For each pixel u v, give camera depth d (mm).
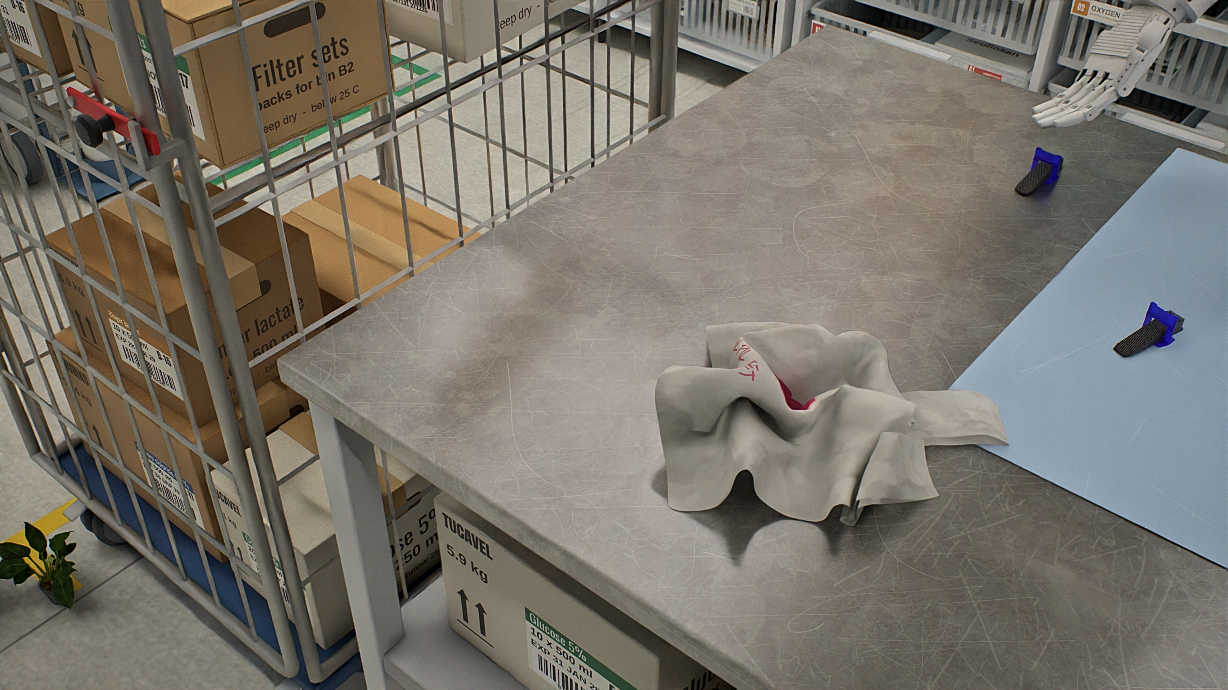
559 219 1281
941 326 1142
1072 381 1079
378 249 2127
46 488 2286
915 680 838
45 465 2013
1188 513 957
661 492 976
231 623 1764
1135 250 1237
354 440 1155
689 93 3506
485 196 3077
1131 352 1104
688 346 1118
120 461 1742
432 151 3249
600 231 1264
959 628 873
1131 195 1320
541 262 1221
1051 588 901
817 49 1593
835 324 1144
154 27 1098
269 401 1824
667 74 1777
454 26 1467
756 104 1477
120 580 2116
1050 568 916
